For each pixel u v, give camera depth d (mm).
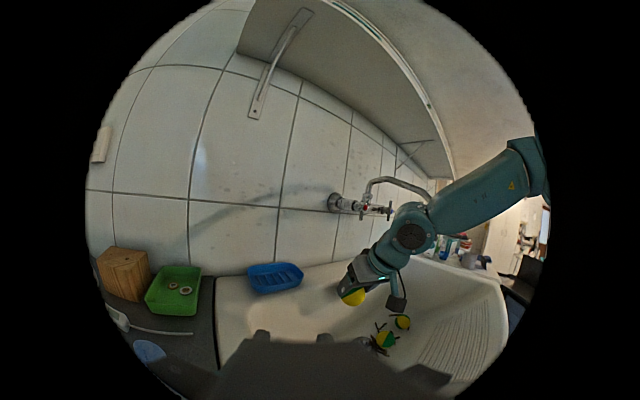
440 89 791
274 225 338
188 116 191
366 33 145
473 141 1254
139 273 121
